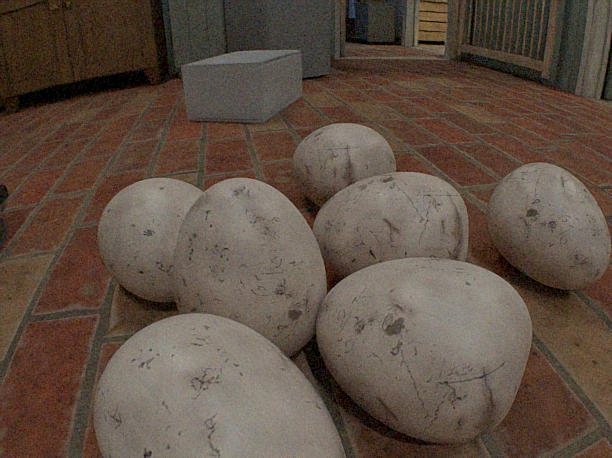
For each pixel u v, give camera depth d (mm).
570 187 373
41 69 1594
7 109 1647
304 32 1534
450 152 835
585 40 1521
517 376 211
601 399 284
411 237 345
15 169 878
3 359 341
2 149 1073
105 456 177
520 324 220
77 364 345
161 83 1827
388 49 3130
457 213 353
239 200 276
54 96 1981
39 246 538
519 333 216
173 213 357
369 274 280
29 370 332
